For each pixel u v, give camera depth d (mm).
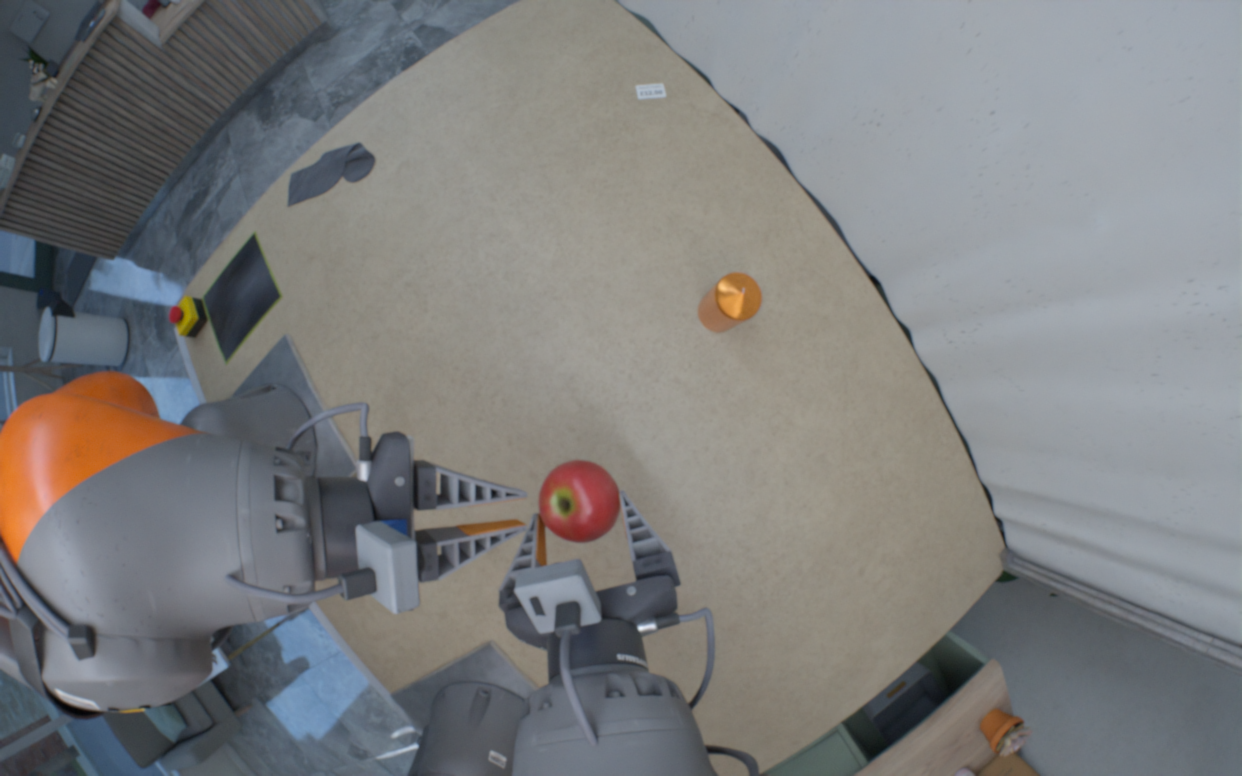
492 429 687
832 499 688
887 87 402
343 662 1454
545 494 323
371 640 669
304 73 1551
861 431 693
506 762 518
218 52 1131
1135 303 242
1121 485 336
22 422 65
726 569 682
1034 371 449
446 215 699
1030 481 544
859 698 673
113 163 1035
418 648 670
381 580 164
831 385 695
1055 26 172
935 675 1003
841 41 417
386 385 688
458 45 713
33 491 58
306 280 693
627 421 690
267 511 152
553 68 712
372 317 691
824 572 683
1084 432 385
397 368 689
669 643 677
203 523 125
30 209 652
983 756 605
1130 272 235
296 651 1450
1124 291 254
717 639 677
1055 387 419
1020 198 334
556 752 143
